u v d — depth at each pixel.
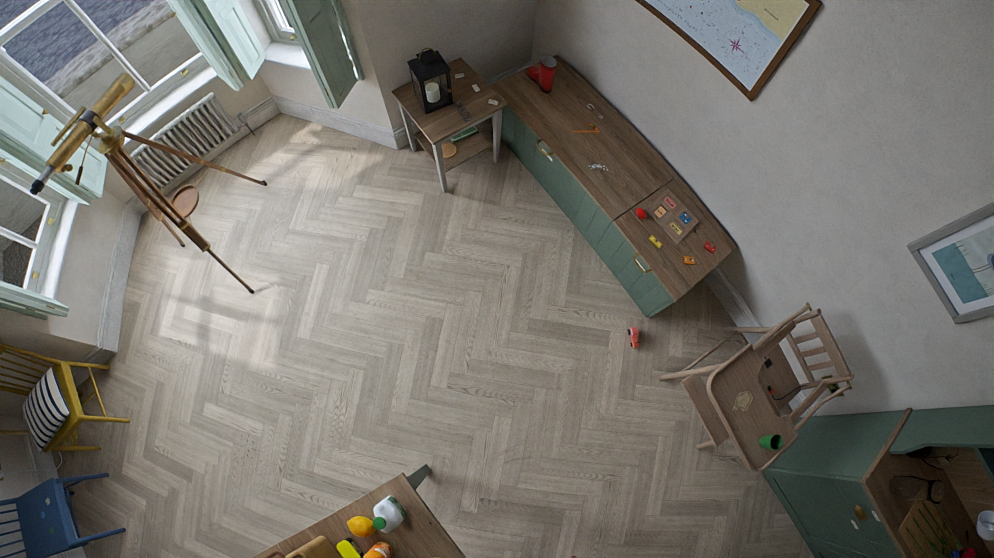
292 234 2.415
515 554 1.862
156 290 2.292
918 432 1.080
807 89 1.111
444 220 2.442
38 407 1.462
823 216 1.337
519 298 2.299
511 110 2.211
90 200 1.954
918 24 0.661
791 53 1.083
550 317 2.266
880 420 1.345
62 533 1.354
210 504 1.880
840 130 1.077
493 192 2.500
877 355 1.335
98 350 1.987
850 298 1.376
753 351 1.469
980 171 0.691
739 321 2.203
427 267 2.351
